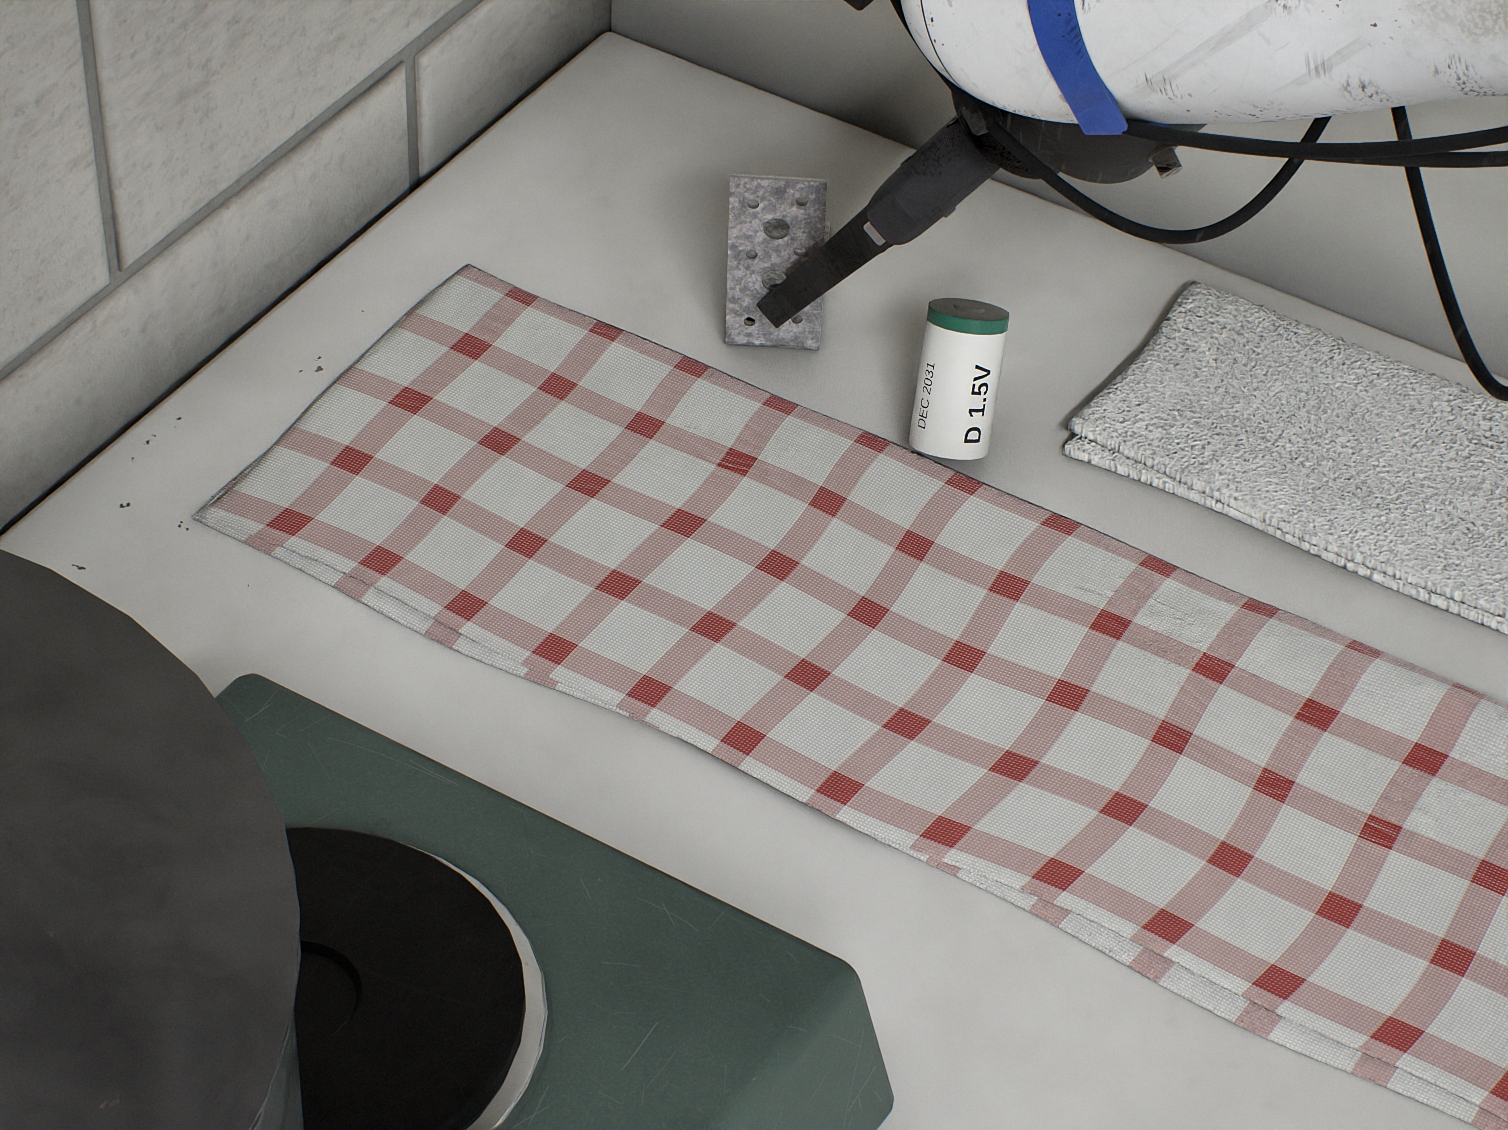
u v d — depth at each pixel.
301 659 1.455
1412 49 1.124
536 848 1.279
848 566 1.499
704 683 1.446
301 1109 0.937
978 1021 1.326
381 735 1.320
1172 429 1.554
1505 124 1.557
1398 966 1.347
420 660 1.456
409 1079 1.184
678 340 1.606
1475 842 1.394
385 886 1.245
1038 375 1.595
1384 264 1.634
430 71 1.685
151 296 1.562
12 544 1.500
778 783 1.406
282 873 0.912
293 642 1.462
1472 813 1.405
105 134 1.495
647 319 1.617
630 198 1.681
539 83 1.776
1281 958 1.348
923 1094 1.301
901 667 1.456
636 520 1.516
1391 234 1.622
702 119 1.727
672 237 1.660
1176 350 1.592
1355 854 1.388
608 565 1.495
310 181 1.635
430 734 1.426
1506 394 1.230
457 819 1.288
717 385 1.581
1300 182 1.633
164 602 1.477
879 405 1.578
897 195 1.443
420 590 1.480
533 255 1.648
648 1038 1.218
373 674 1.449
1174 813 1.401
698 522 1.516
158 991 0.876
